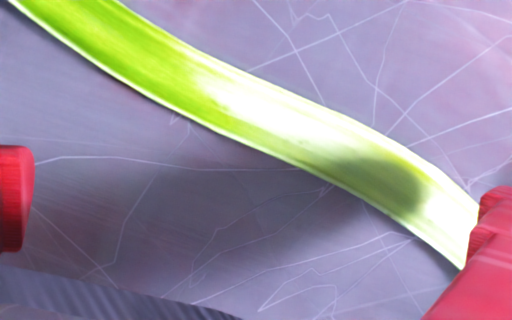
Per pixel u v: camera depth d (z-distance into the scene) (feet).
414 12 0.527
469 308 0.366
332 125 0.535
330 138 0.533
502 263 0.395
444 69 0.532
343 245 0.561
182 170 0.562
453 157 0.542
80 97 0.559
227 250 0.569
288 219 0.561
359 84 0.539
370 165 0.532
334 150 0.533
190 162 0.560
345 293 0.567
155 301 0.285
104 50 0.534
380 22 0.530
